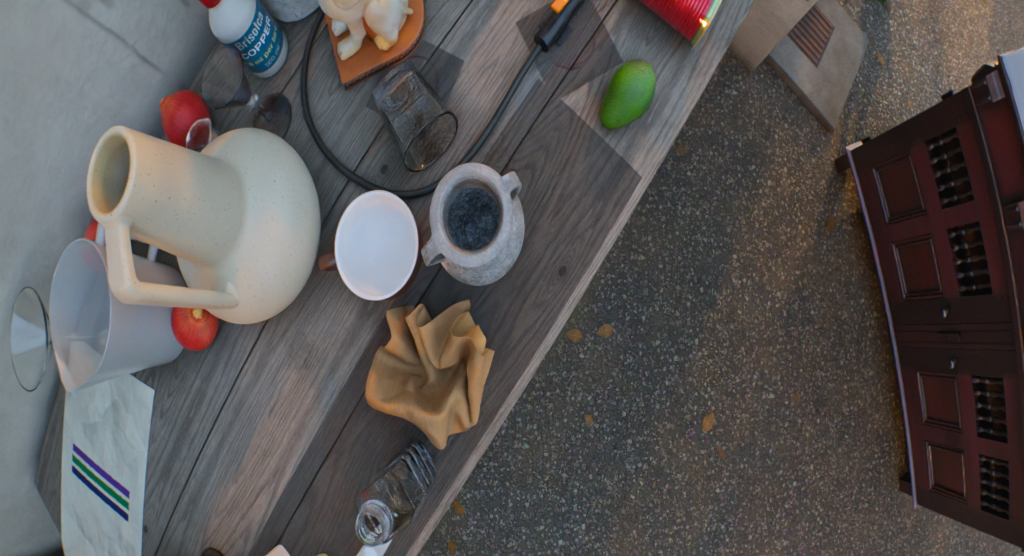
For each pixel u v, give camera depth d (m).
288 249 0.475
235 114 0.594
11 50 0.300
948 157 0.975
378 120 0.592
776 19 1.214
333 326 0.577
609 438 1.414
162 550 0.558
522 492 1.405
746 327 1.432
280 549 0.549
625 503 1.403
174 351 0.552
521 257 0.582
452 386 0.537
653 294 1.438
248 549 0.560
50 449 0.564
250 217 0.444
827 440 1.410
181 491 0.564
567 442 1.414
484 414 0.571
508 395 0.573
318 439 0.569
